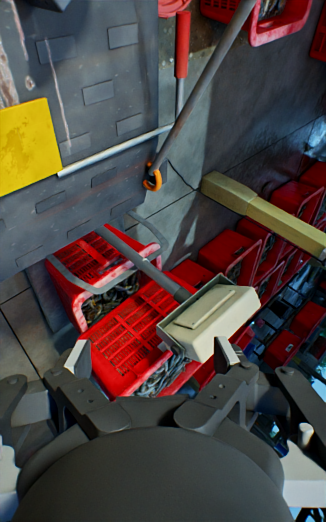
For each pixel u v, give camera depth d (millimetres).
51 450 108
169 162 1811
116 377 1124
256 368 158
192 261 2548
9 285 1472
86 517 58
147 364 1148
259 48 1856
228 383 136
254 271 2975
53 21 368
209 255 2581
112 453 72
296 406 129
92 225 639
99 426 107
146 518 56
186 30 486
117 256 1307
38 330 1773
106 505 60
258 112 2205
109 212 649
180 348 866
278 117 2442
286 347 4815
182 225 2271
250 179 2653
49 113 413
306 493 103
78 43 400
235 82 1862
